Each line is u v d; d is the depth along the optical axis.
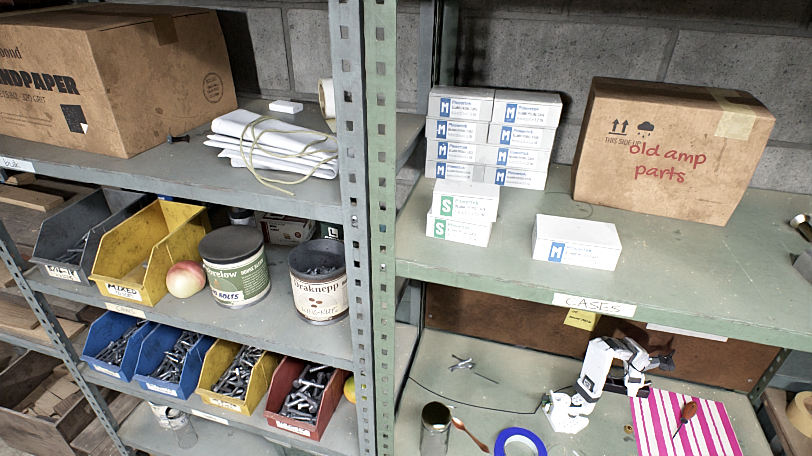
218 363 1.161
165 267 0.962
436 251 0.686
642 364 1.056
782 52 0.769
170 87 0.835
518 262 0.664
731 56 0.794
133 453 1.486
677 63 0.824
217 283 0.906
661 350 1.156
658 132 0.716
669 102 0.702
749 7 0.749
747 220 0.776
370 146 0.574
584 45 0.853
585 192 0.811
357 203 0.628
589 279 0.631
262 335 0.878
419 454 1.019
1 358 2.099
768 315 0.569
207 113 0.939
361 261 0.684
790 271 0.650
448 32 0.898
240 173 0.734
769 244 0.711
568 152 0.971
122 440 1.373
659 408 1.123
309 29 0.988
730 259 0.675
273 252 1.119
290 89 1.083
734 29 0.775
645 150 0.738
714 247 0.703
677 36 0.805
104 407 1.339
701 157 0.711
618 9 0.806
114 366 1.147
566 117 0.935
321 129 0.916
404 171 1.112
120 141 0.760
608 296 0.600
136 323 1.332
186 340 1.277
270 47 1.036
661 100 0.711
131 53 0.744
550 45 0.870
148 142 0.812
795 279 0.634
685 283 0.625
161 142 0.840
